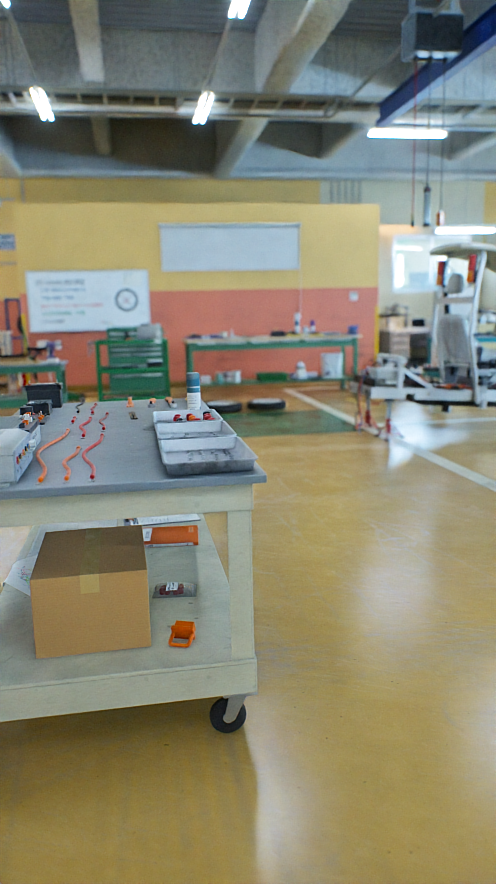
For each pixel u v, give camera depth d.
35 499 1.561
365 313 10.918
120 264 10.144
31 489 1.526
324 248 10.617
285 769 1.658
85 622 1.759
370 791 1.575
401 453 5.296
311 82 9.235
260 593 2.707
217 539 3.372
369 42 9.263
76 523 2.893
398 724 1.828
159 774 1.652
